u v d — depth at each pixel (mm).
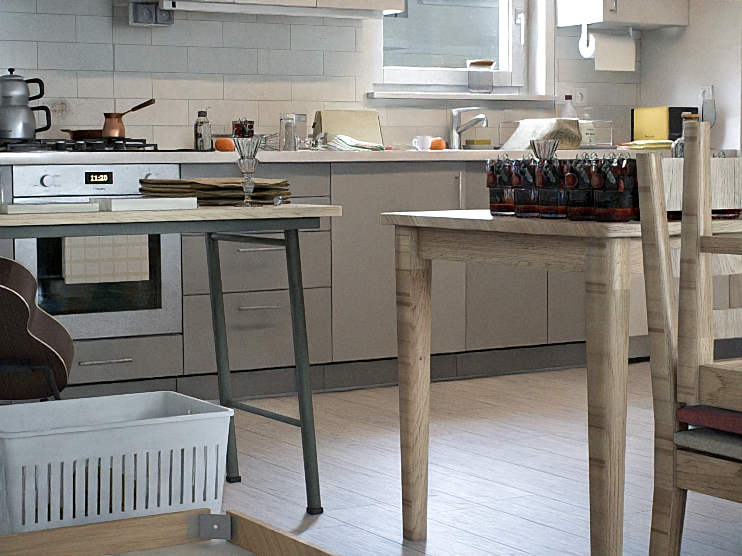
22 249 5163
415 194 5947
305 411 3836
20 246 5159
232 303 5576
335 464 4496
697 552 3472
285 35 6286
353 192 5807
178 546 3454
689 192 2363
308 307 5738
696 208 2353
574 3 6864
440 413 5376
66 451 3576
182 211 3566
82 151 5277
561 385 6011
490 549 3511
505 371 6299
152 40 5991
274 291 5661
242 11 5859
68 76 5826
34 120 5552
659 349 2436
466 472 4369
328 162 5767
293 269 3795
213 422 3762
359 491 4130
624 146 6659
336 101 6428
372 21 6616
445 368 6146
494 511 3887
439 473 4358
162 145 6039
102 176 5292
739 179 2547
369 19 6494
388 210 5890
